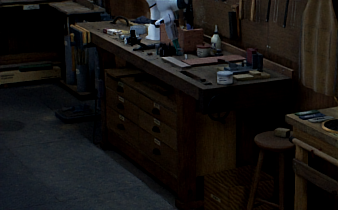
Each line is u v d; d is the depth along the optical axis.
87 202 5.837
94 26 6.860
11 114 7.666
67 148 6.856
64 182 6.169
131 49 6.128
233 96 5.295
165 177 5.964
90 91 8.254
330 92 5.096
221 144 5.890
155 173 6.103
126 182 6.202
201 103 5.220
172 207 5.796
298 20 5.408
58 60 8.983
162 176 6.006
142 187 6.120
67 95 8.290
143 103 6.117
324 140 4.439
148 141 6.125
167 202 5.875
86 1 7.325
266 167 6.015
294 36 5.468
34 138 7.064
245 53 5.941
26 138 7.059
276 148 5.060
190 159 5.686
